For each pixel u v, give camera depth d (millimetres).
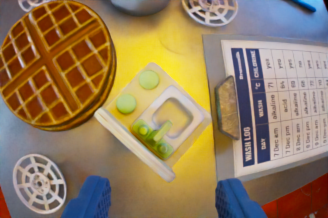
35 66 248
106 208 92
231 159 311
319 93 343
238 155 311
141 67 304
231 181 99
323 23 366
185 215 300
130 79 301
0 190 992
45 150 277
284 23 346
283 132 325
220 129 302
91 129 289
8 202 259
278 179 326
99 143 290
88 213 73
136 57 304
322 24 365
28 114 240
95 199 82
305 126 333
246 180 313
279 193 325
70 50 253
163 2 289
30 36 245
